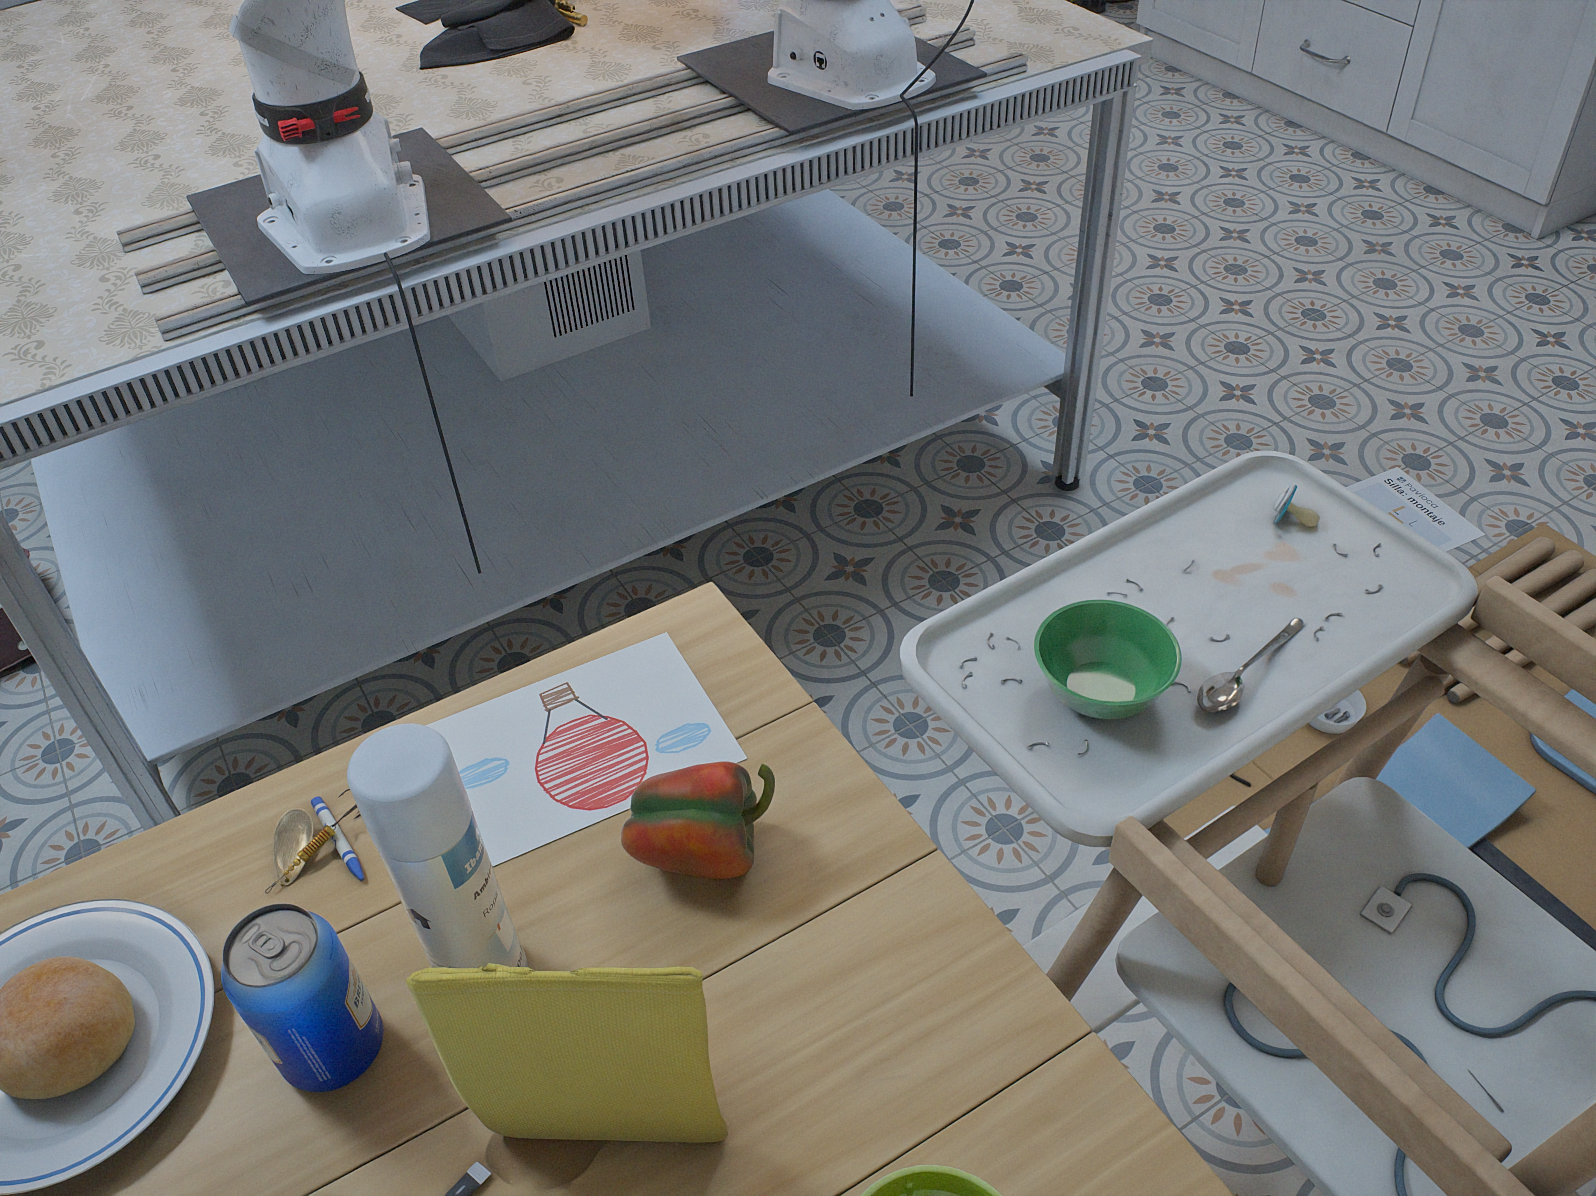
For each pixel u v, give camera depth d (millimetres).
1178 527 1105
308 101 1314
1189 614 1030
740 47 1735
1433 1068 946
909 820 901
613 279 2226
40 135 1713
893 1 1913
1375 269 2826
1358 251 2884
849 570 2190
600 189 1475
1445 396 2479
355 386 2239
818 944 833
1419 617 1016
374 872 887
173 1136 754
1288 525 1101
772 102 1599
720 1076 771
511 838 902
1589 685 952
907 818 902
